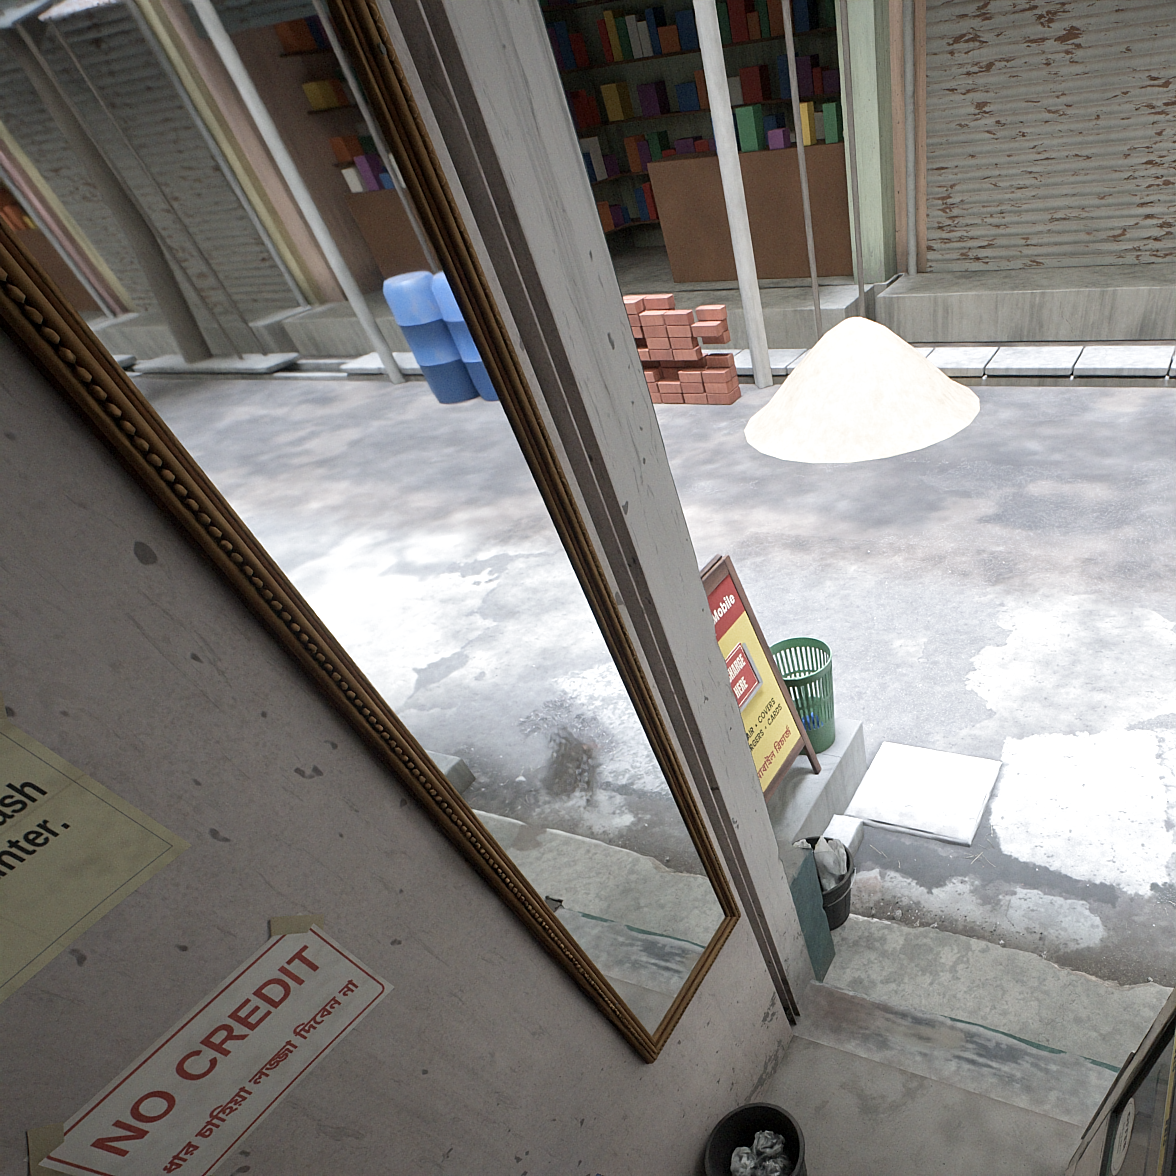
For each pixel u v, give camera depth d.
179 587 0.453
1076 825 2.618
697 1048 1.348
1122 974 2.212
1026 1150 1.638
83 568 0.410
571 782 0.827
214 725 0.490
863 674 3.361
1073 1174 1.484
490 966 0.792
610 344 0.766
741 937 1.410
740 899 1.434
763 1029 1.658
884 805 2.742
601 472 0.782
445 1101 0.779
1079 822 2.626
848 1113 1.736
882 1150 1.671
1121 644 3.298
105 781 0.443
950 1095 1.739
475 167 0.569
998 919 2.391
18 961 0.425
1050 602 3.582
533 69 0.612
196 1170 0.551
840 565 4.042
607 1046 1.055
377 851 0.628
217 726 0.492
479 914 0.757
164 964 0.498
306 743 0.549
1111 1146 1.146
